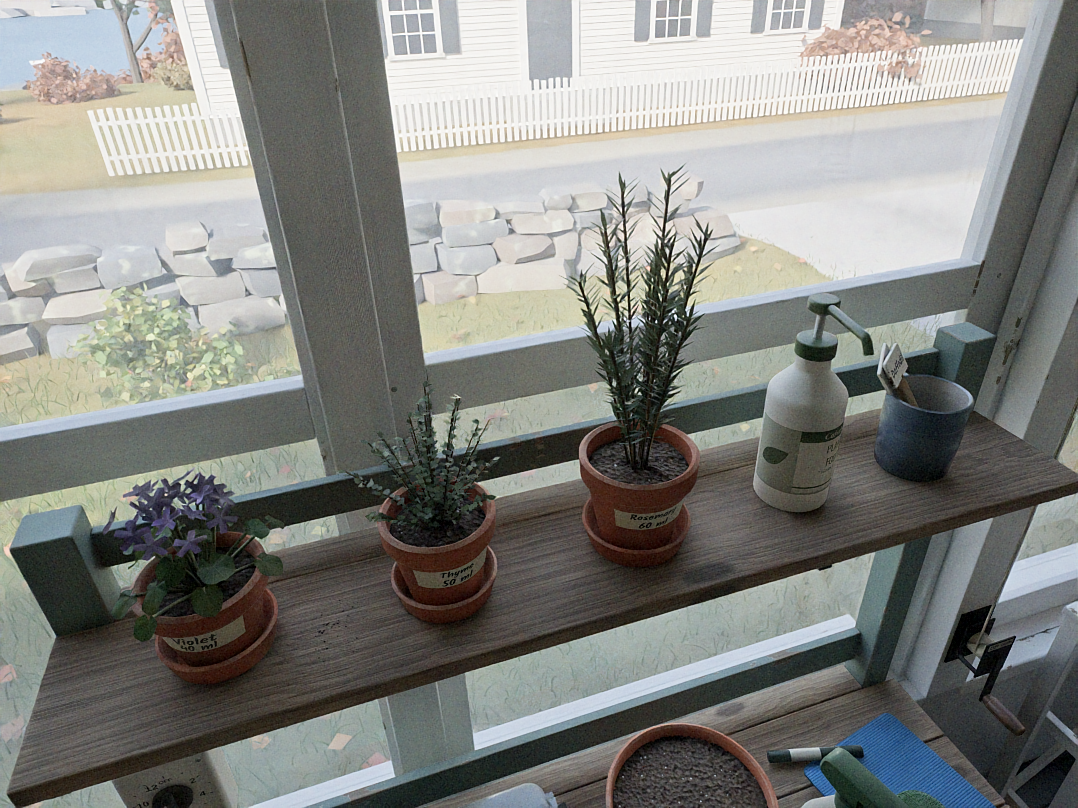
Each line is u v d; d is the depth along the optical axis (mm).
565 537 711
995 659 1207
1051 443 1062
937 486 761
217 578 524
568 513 742
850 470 789
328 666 590
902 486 763
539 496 767
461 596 622
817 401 667
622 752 946
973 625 1226
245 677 583
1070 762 1847
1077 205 901
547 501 760
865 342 586
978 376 855
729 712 1099
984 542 1136
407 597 618
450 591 611
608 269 600
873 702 1107
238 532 613
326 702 566
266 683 578
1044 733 1753
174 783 697
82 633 628
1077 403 974
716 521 725
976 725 1608
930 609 1275
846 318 614
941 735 1060
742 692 1082
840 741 1054
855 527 711
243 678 583
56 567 596
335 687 572
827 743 1052
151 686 579
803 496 718
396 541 579
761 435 729
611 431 699
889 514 726
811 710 1098
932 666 1298
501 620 624
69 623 625
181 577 536
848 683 1136
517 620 624
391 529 612
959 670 1321
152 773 682
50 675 592
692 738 979
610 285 611
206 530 564
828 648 1099
